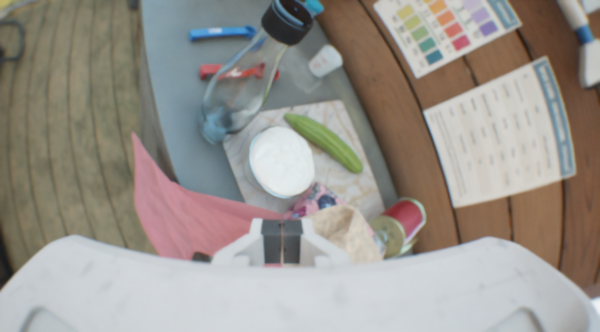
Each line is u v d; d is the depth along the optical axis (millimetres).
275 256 96
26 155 543
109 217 782
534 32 174
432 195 450
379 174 488
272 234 93
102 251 54
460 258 55
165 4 282
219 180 271
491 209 337
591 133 116
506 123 281
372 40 459
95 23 876
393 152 508
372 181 460
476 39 279
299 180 247
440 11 312
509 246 51
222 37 334
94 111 836
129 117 955
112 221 786
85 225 695
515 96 252
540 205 237
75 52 783
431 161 436
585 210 133
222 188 270
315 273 58
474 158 353
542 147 223
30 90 579
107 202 794
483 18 249
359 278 54
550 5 116
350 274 56
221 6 353
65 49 738
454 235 418
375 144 514
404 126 468
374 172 477
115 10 973
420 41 373
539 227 237
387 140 512
